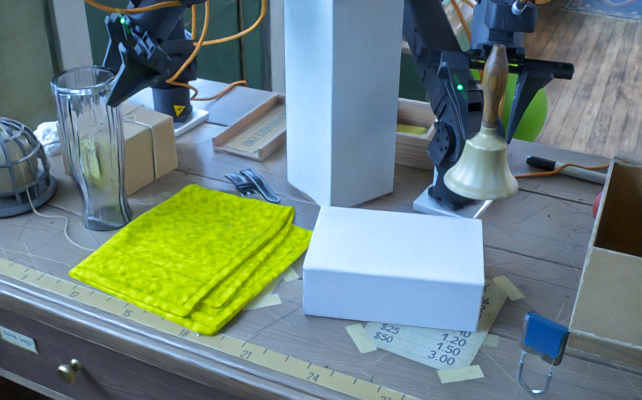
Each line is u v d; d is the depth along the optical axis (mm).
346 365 761
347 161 976
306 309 823
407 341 791
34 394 1327
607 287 678
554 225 986
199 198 1007
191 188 1024
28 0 1525
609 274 686
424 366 760
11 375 1027
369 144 985
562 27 4612
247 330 807
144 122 1057
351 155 976
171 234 935
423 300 790
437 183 997
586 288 681
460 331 804
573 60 4111
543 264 910
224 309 823
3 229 975
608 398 719
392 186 1047
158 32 875
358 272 786
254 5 2421
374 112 965
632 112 3518
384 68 941
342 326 813
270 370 755
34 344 948
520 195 1053
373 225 862
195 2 815
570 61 4097
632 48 4299
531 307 840
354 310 812
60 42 1614
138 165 1044
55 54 1635
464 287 773
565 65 809
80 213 1009
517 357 771
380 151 1003
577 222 992
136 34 880
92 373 922
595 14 4855
